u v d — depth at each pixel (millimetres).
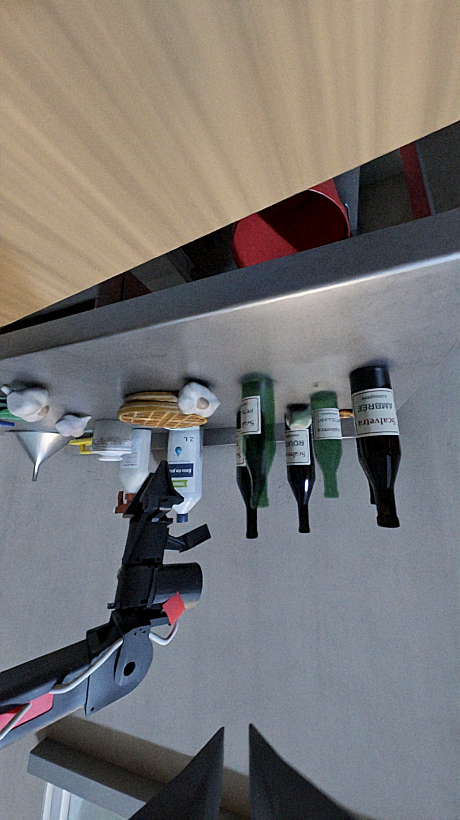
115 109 92
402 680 589
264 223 742
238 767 647
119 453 695
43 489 1070
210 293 239
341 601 660
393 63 84
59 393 452
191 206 127
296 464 607
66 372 361
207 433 871
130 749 735
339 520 703
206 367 357
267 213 751
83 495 997
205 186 118
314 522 722
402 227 195
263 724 651
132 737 741
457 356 706
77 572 926
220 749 107
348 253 204
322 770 596
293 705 641
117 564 883
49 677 268
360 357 339
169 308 251
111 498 953
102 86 87
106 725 771
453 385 693
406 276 196
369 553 665
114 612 356
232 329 263
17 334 322
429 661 582
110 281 347
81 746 780
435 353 333
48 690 264
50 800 788
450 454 659
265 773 87
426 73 86
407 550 641
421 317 251
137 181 115
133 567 346
